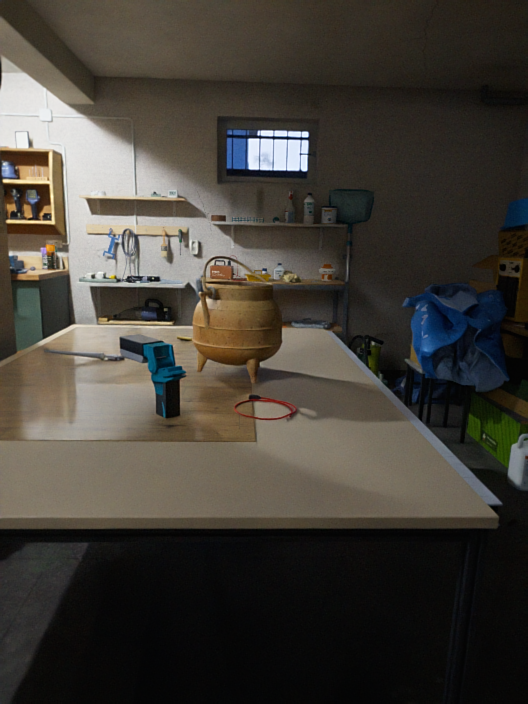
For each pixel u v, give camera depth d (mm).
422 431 1266
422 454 1120
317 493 935
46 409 1344
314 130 4171
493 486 2558
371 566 1902
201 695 1348
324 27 2922
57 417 1287
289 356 2042
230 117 4043
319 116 4028
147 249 4195
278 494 928
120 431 1204
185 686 1374
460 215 4234
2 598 1690
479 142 4117
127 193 4096
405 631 1587
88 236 4155
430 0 2569
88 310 4283
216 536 868
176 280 4118
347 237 4237
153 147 4030
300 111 4015
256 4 2657
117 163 4045
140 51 3366
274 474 1007
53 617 1611
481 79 3771
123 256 4200
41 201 4072
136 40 3180
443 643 1543
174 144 4031
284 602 1702
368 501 910
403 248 4274
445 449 1158
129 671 1414
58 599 1691
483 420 3061
